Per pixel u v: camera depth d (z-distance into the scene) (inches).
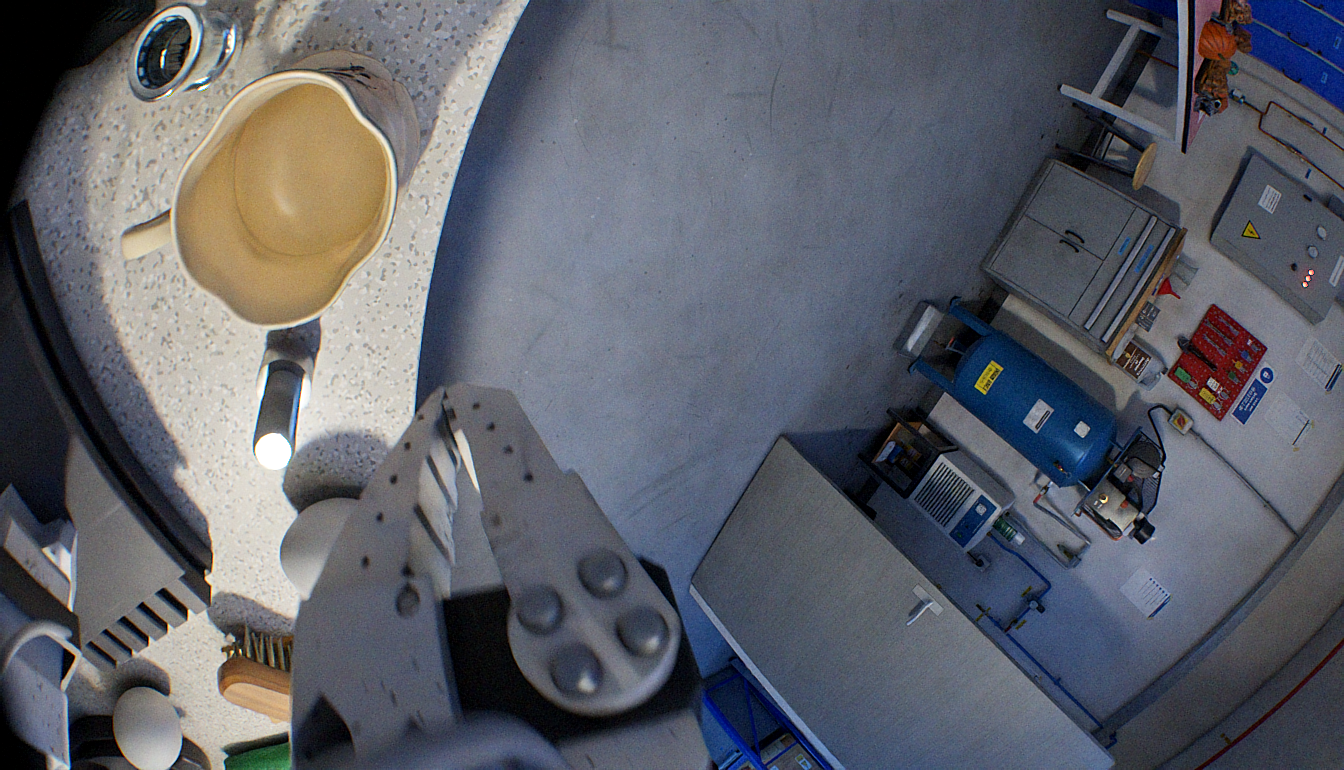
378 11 2.80
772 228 54.47
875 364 95.44
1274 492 73.02
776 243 56.65
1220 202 72.46
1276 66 38.91
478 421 3.40
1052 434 85.58
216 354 3.75
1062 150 85.71
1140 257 74.69
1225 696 78.96
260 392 4.47
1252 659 75.27
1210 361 80.30
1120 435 95.85
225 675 4.70
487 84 5.06
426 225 5.99
